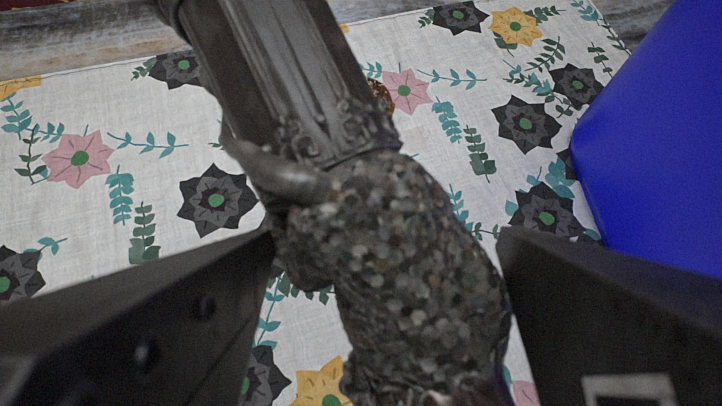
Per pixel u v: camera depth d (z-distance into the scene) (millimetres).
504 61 468
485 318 113
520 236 108
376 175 111
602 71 472
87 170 373
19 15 445
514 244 113
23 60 420
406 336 112
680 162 281
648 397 56
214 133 399
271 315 331
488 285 115
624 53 487
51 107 398
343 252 111
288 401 306
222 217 364
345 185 110
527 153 417
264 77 114
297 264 121
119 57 431
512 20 497
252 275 112
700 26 255
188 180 376
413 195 111
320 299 340
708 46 251
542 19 502
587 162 380
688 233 281
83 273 334
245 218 365
